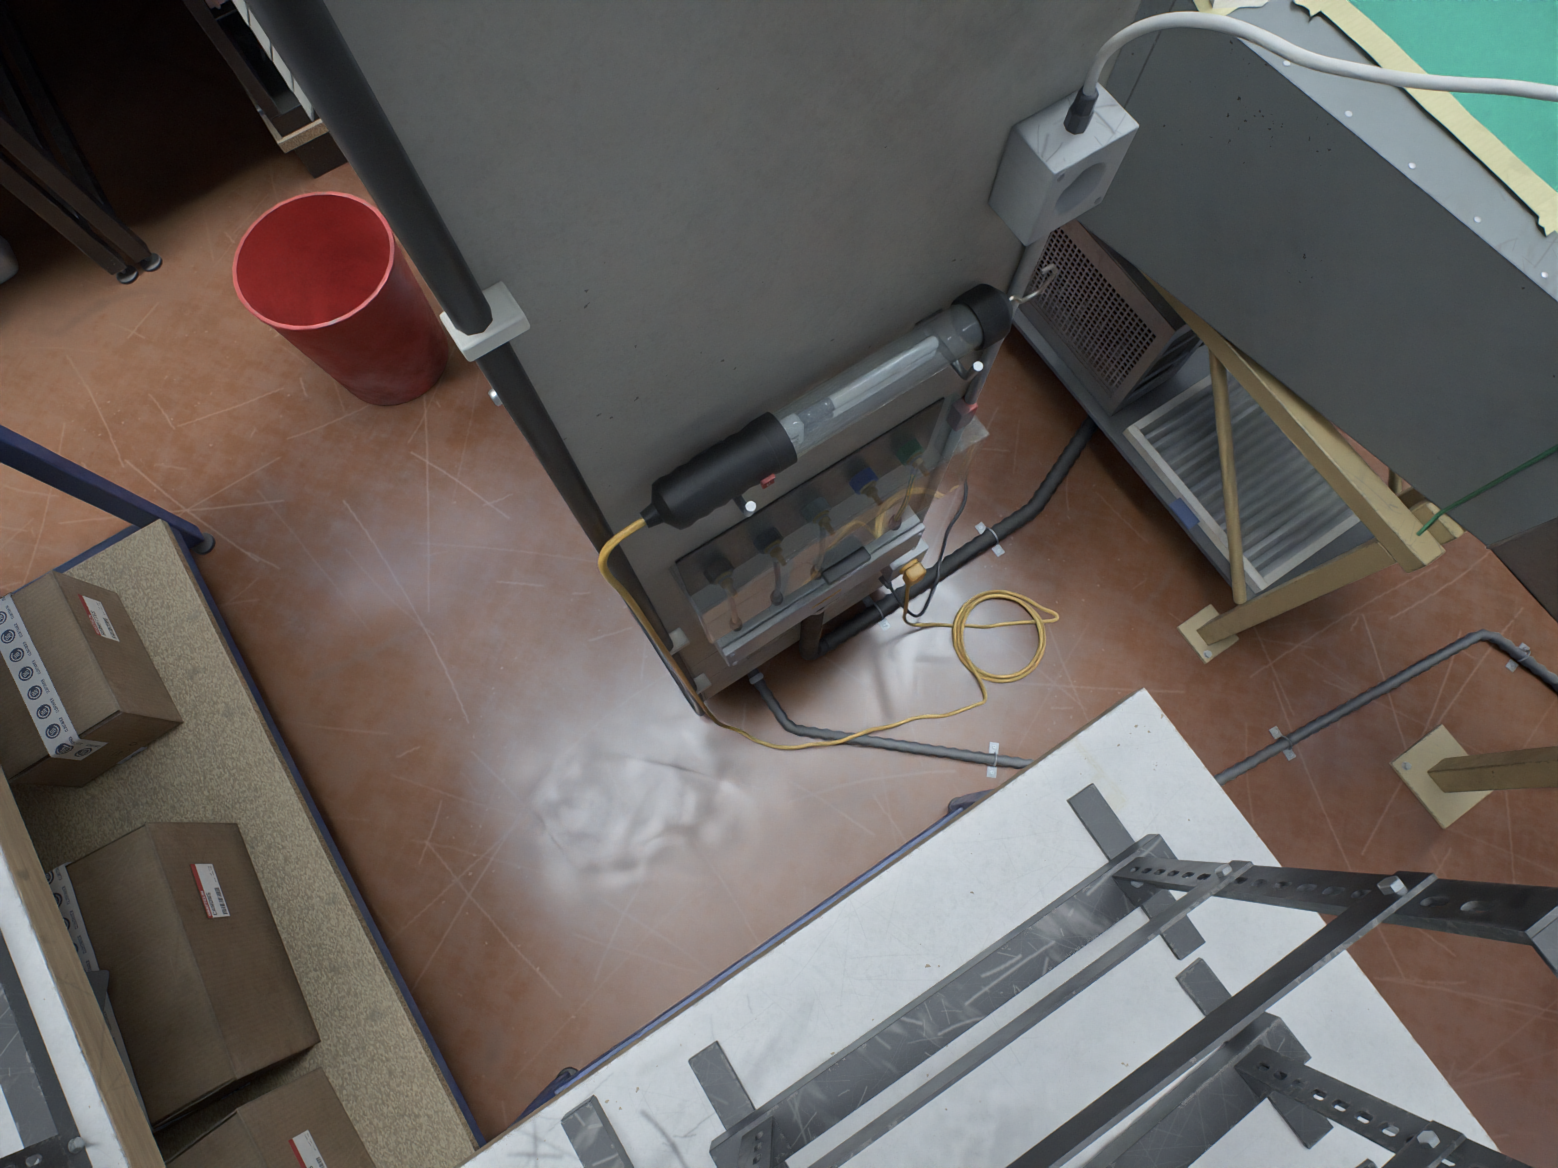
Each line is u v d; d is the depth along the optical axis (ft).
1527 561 3.485
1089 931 2.436
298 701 5.531
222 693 4.982
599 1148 2.337
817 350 2.124
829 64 1.313
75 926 3.967
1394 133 2.892
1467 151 2.883
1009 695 5.530
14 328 6.253
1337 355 3.538
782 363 2.076
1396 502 3.776
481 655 5.606
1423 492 3.672
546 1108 2.422
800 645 5.131
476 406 6.071
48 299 6.316
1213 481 5.319
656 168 1.291
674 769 5.414
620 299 1.509
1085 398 5.524
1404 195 2.902
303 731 5.480
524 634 5.642
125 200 6.541
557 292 1.399
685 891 5.225
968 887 2.574
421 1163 4.354
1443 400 3.308
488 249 1.236
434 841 5.303
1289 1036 2.363
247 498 5.897
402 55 0.929
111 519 5.861
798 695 5.533
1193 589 5.710
